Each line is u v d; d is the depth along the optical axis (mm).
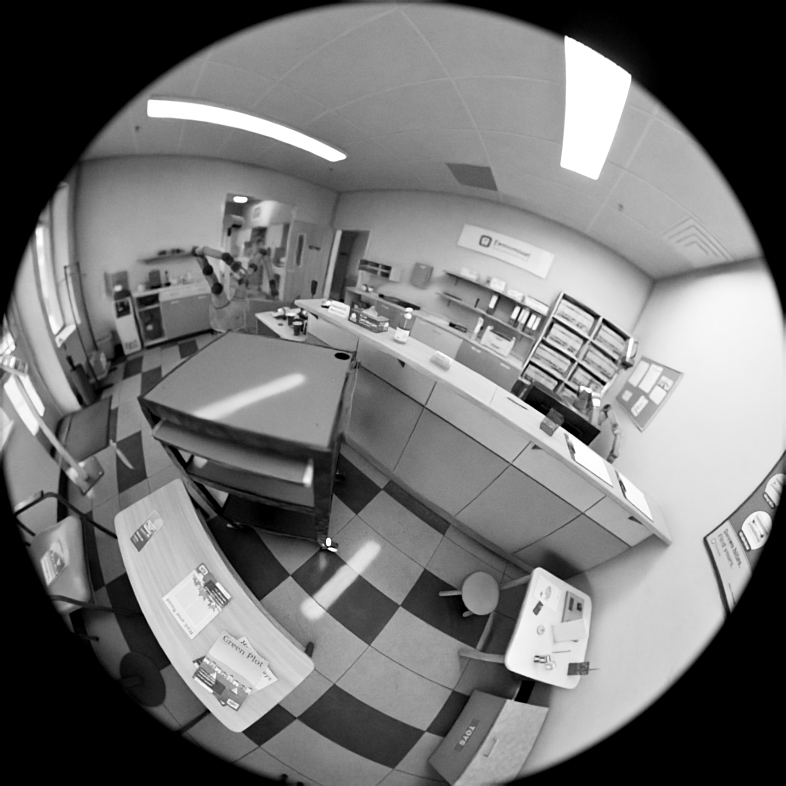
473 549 1267
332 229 3494
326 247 3696
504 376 2497
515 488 991
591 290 1740
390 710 318
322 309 1261
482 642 691
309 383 640
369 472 1633
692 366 541
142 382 1365
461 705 336
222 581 463
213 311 1383
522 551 1085
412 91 474
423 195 2429
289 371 660
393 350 991
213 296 1264
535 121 421
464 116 636
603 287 1619
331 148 1363
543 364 2265
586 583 714
